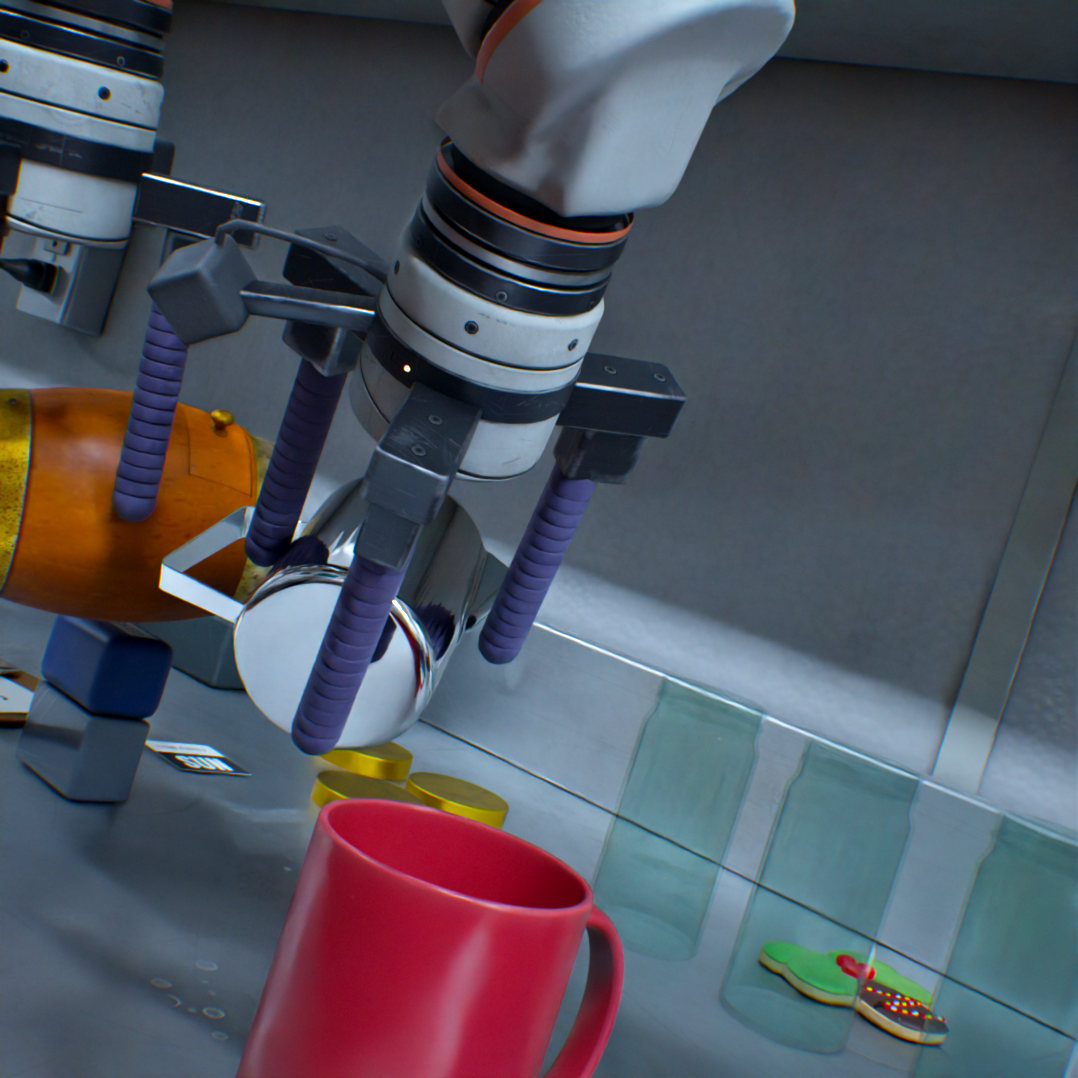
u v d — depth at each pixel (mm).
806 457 974
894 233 963
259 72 1348
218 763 804
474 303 441
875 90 987
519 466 483
